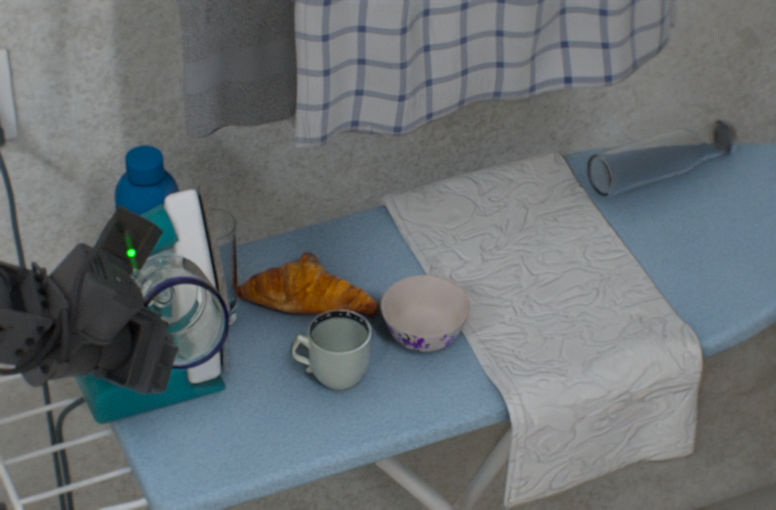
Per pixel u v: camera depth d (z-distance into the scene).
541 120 2.803
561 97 2.792
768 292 2.571
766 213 2.672
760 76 2.917
